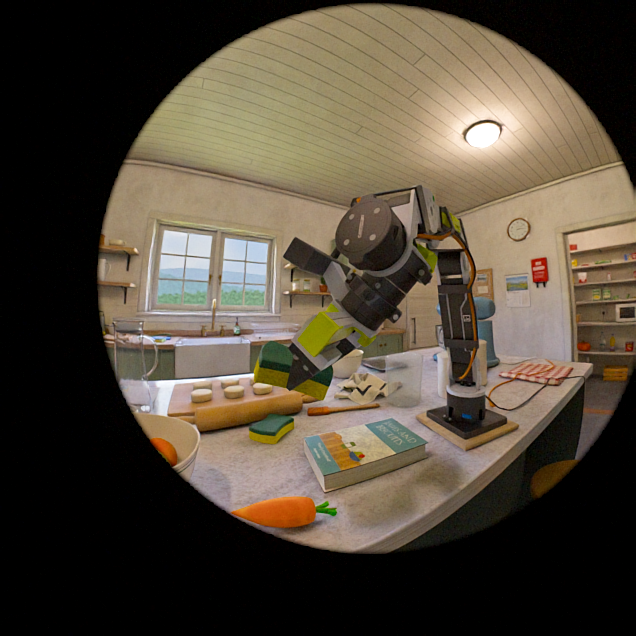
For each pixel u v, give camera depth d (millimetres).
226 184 2591
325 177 2707
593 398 2515
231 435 492
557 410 632
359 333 273
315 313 3077
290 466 400
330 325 196
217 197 2524
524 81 1369
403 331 3126
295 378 243
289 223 3002
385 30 1108
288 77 1406
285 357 272
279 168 2491
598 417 1992
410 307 3150
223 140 1972
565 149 2042
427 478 370
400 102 1654
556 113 1609
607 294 3237
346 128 1929
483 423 509
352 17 1018
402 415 630
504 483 1018
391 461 401
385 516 287
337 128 1926
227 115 1683
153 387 725
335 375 990
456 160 2373
